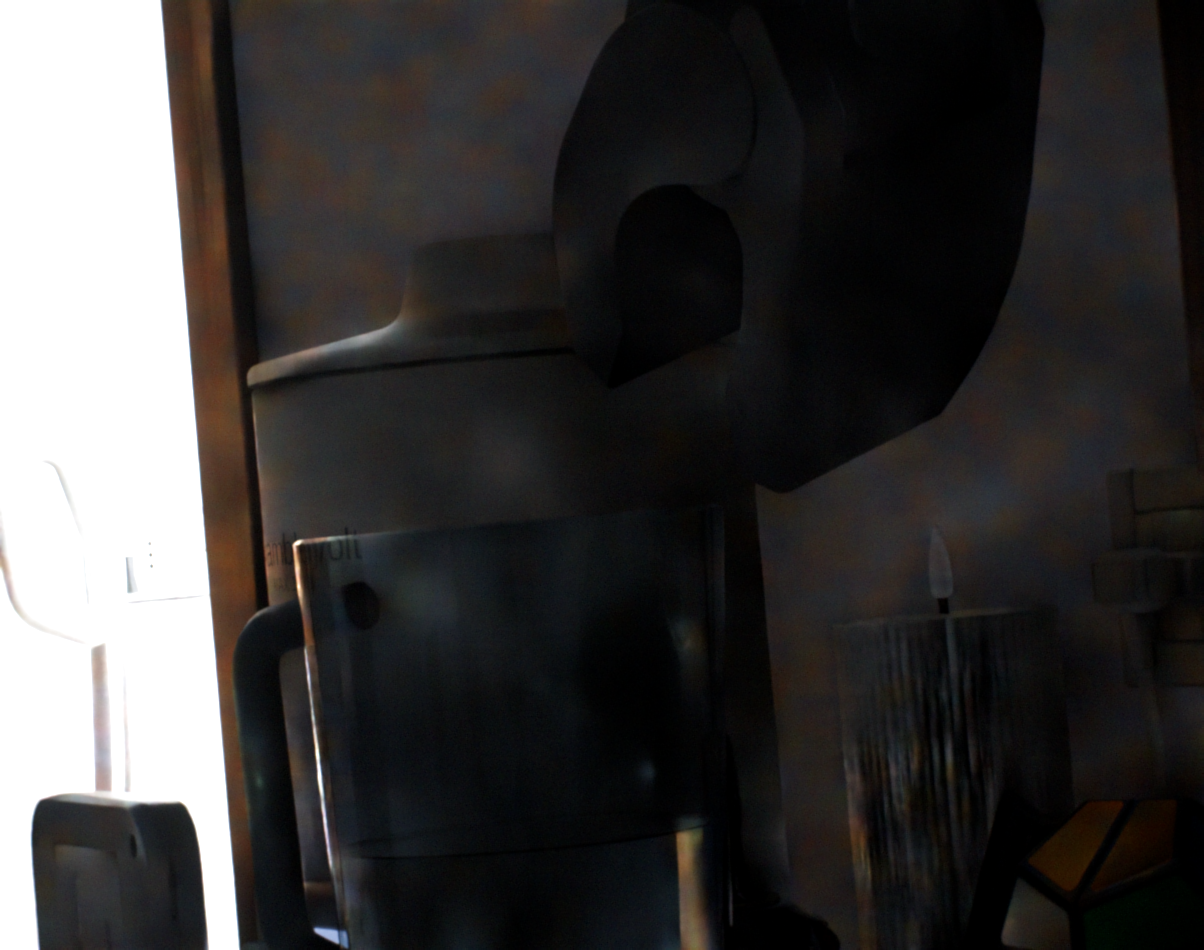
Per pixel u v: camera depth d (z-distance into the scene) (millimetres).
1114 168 1247
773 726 1086
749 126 766
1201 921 803
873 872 1139
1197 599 1198
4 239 2915
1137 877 805
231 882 2982
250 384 1085
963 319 824
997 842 1023
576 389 1028
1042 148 1282
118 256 2964
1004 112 803
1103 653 1270
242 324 1881
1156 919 804
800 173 759
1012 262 828
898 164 782
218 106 1882
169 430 2978
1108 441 1259
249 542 1880
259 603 1877
